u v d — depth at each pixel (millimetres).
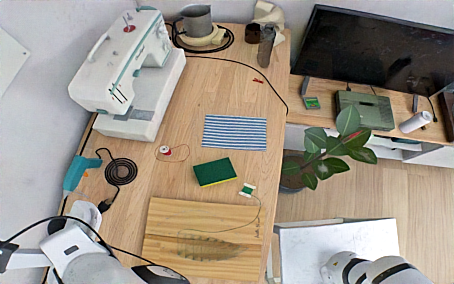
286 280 712
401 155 1320
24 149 486
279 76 783
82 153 681
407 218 1283
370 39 725
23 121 470
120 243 583
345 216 1302
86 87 450
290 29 880
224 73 788
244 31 871
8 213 449
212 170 629
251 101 745
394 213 1299
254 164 668
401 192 1348
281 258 744
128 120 628
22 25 404
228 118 721
